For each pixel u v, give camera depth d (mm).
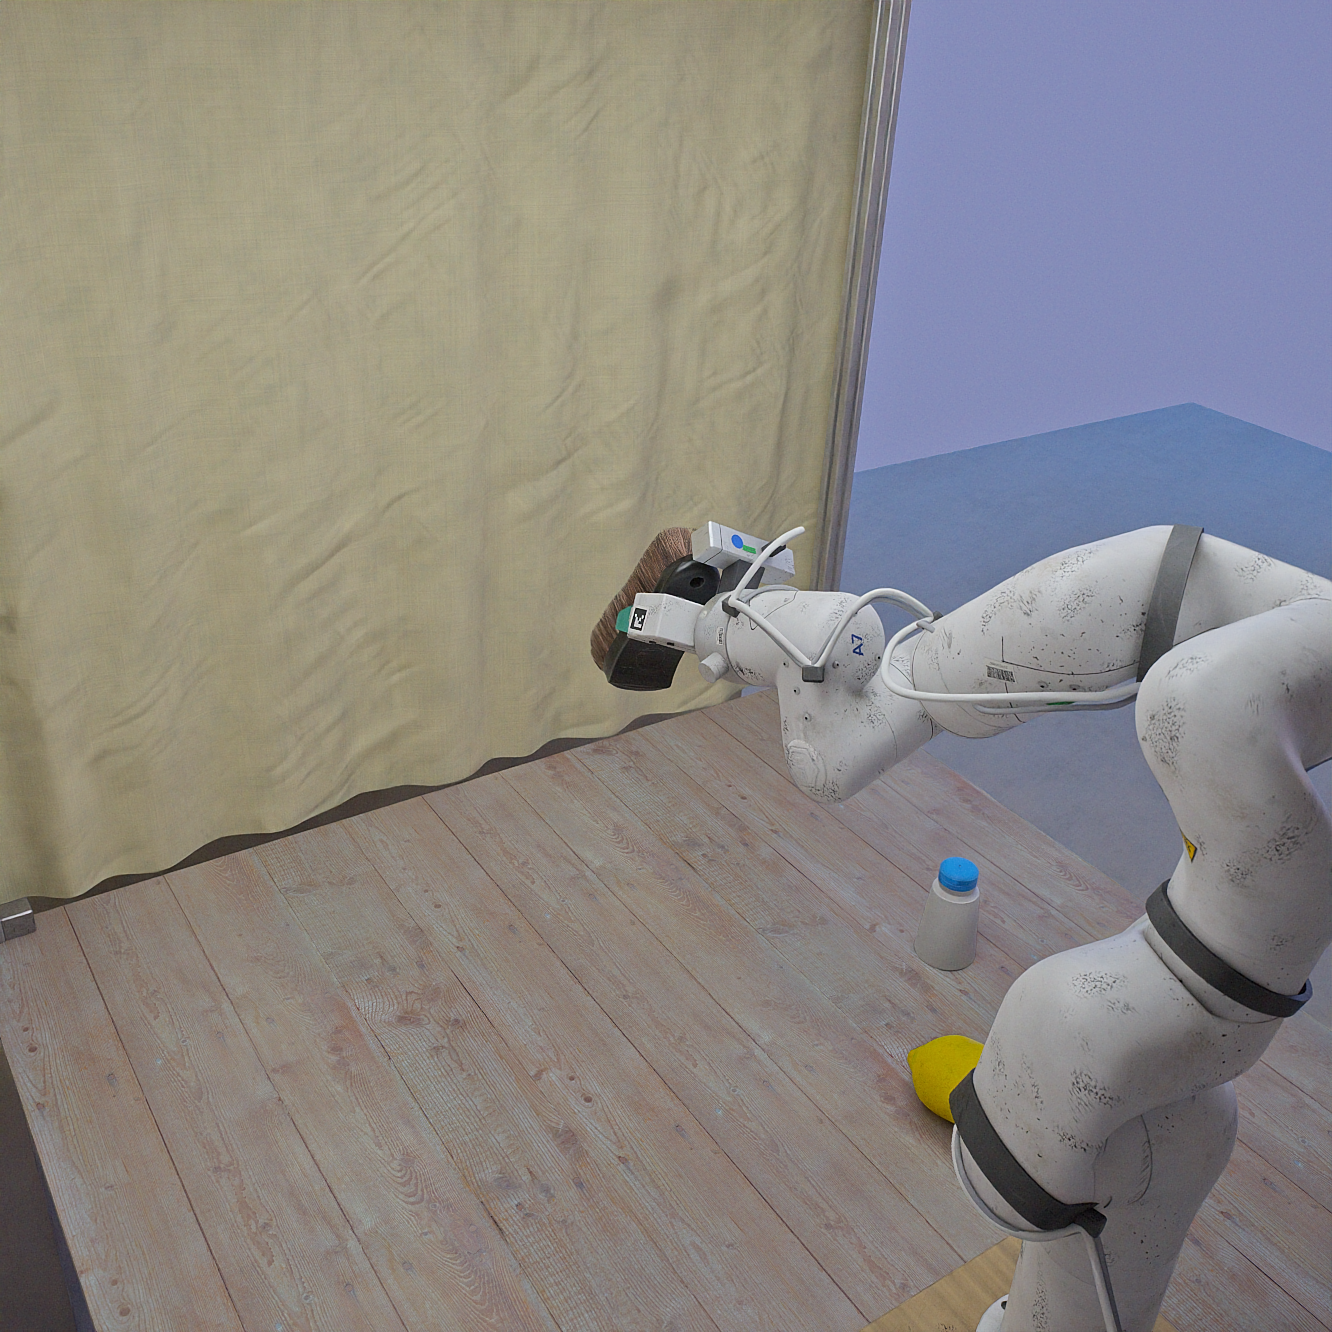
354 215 1300
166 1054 1246
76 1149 1149
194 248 1241
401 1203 1117
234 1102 1201
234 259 1257
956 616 867
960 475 5273
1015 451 5539
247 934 1393
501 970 1364
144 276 1218
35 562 1260
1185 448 5667
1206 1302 1072
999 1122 800
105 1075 1221
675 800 1635
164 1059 1241
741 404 1646
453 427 1442
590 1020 1309
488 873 1497
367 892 1459
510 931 1415
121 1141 1159
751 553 1100
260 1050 1256
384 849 1526
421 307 1375
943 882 1365
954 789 1683
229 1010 1298
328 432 1380
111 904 1423
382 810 1590
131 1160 1142
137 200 1188
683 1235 1103
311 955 1370
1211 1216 1143
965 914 1367
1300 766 666
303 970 1350
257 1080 1224
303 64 1212
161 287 1237
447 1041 1276
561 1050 1273
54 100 1124
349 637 1509
